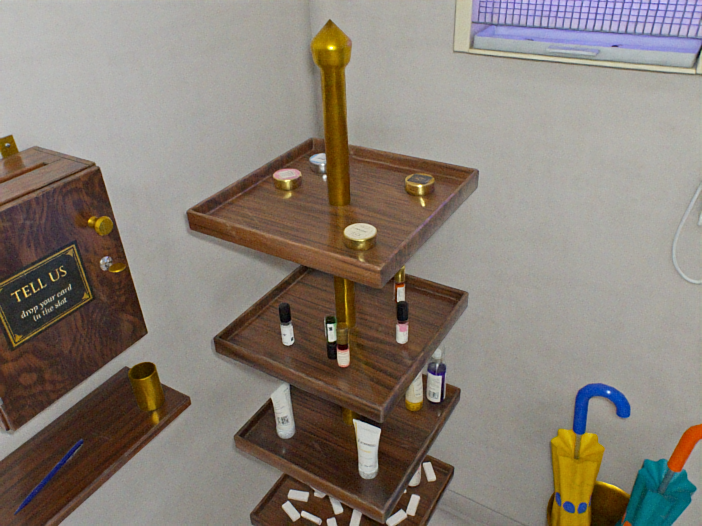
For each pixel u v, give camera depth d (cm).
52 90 89.0
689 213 114.3
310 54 139.9
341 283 103.4
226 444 152.0
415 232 83.2
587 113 115.0
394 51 129.5
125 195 104.9
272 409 127.0
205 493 149.7
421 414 124.2
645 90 108.0
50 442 100.1
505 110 123.0
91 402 107.2
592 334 138.0
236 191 99.3
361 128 143.6
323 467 114.2
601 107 113.2
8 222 73.5
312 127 148.2
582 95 113.9
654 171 113.8
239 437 118.2
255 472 168.0
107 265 86.7
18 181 78.3
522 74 117.8
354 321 109.0
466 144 131.2
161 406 105.7
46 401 85.0
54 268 80.4
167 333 122.9
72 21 89.0
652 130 110.6
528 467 170.0
